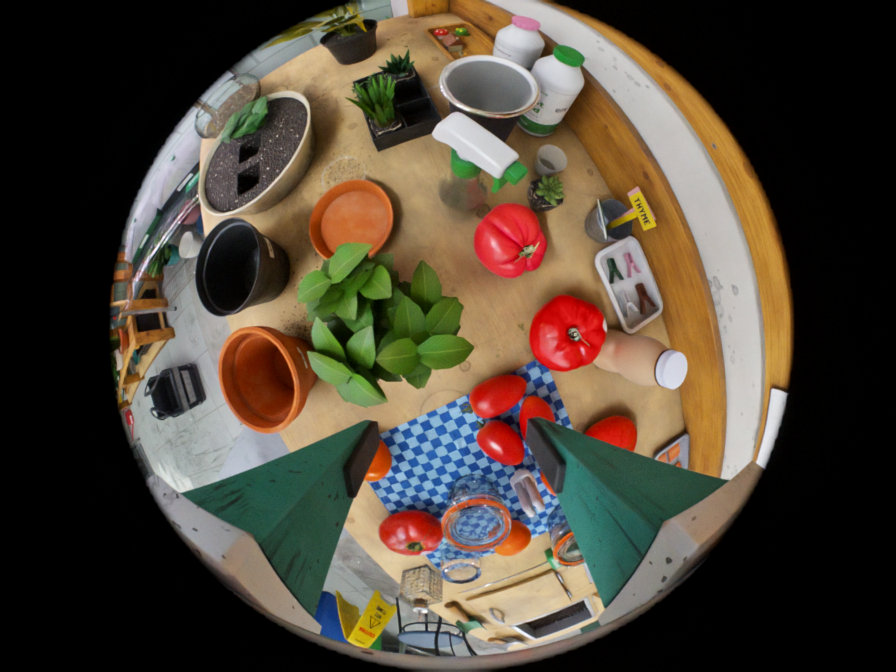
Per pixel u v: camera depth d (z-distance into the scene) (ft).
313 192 1.369
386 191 1.378
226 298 1.200
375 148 1.356
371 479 1.281
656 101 0.700
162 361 4.298
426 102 1.255
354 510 1.510
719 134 0.421
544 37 0.894
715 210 0.775
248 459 1.883
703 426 1.265
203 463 4.491
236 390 1.129
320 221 1.364
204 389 4.357
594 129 1.175
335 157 1.355
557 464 0.212
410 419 1.467
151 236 2.247
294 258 1.396
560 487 0.211
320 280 0.934
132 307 2.818
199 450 4.464
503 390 1.299
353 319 0.932
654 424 1.497
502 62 0.824
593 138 1.233
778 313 0.489
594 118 1.112
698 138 0.619
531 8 0.706
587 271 1.422
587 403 1.475
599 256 1.358
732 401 1.018
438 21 1.254
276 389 1.346
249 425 1.056
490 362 1.450
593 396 1.473
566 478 0.206
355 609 4.645
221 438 4.438
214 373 4.335
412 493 1.497
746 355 0.850
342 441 0.238
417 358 0.933
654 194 1.056
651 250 1.294
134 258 2.133
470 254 1.409
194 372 4.091
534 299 1.429
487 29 1.179
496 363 1.450
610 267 1.384
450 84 0.904
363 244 0.894
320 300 0.957
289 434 1.468
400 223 1.392
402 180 1.375
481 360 1.448
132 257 2.116
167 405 3.964
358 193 1.363
